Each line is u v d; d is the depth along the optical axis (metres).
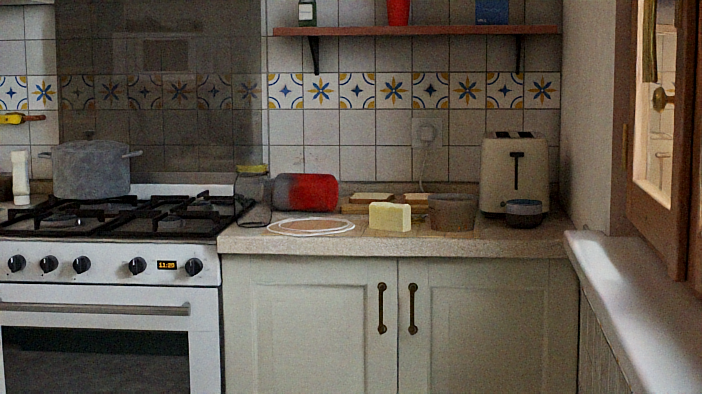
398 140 2.676
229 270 2.185
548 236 2.100
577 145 2.217
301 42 2.665
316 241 2.111
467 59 2.622
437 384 2.178
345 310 2.170
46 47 2.747
